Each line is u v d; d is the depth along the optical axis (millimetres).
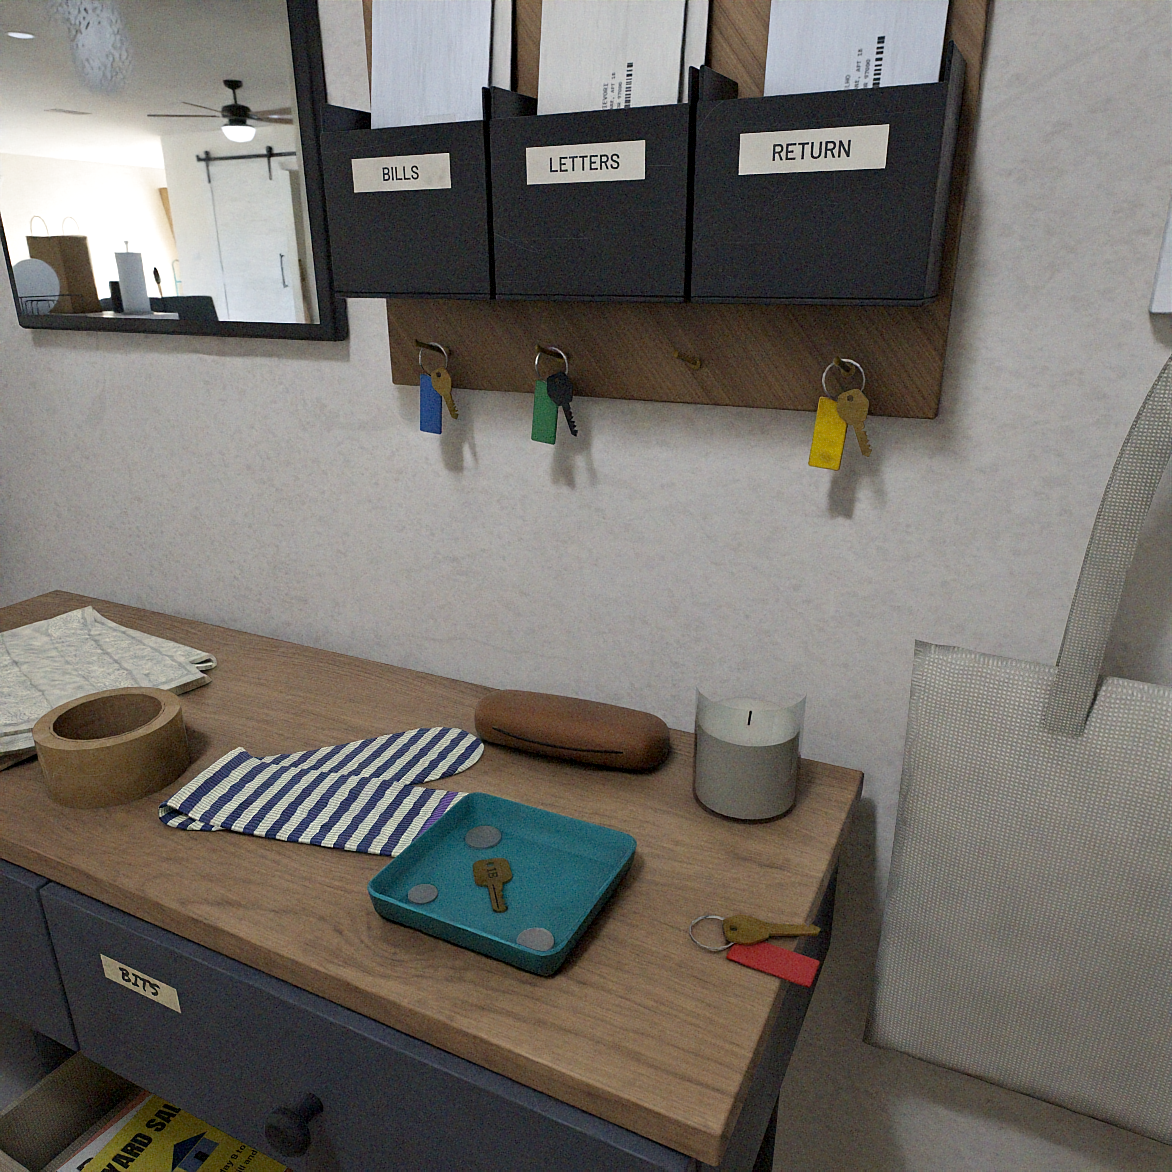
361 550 886
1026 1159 766
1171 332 542
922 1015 696
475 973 499
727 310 643
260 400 883
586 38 612
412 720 773
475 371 751
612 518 751
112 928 576
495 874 569
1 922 644
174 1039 585
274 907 551
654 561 746
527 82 656
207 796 645
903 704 689
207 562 992
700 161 553
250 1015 535
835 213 528
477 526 815
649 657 777
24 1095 1034
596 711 701
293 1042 523
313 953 514
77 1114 1088
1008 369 587
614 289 603
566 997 482
